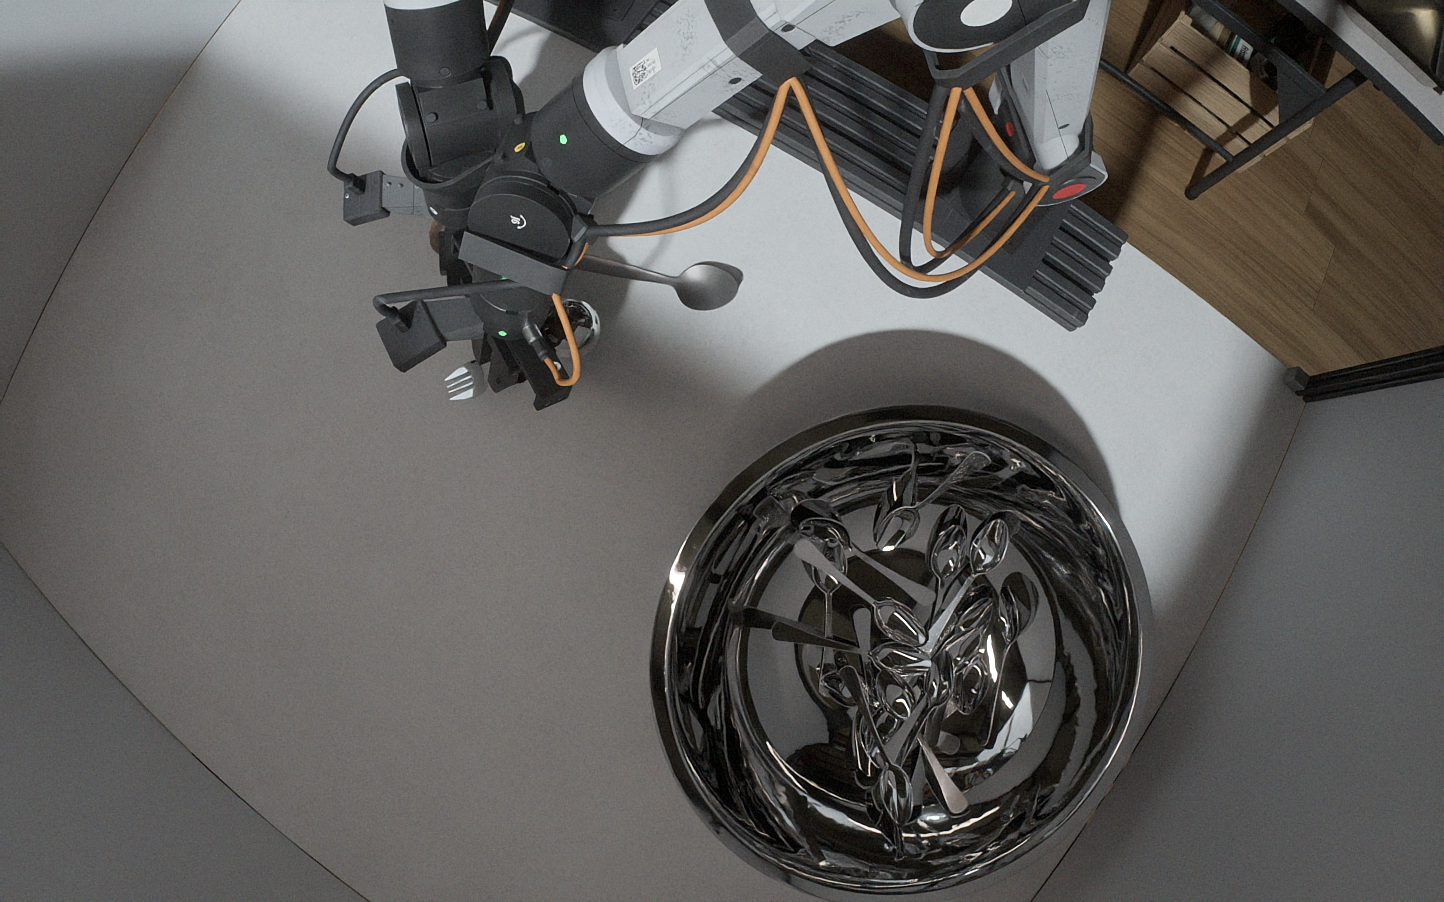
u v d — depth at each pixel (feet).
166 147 2.152
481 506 2.032
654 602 2.006
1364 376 1.710
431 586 2.013
